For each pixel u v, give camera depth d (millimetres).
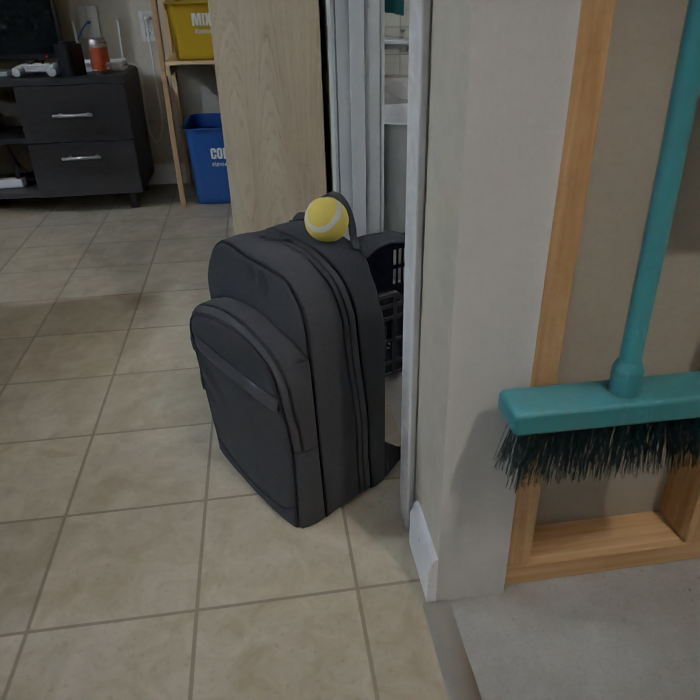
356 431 1053
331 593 957
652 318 866
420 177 780
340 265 954
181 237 2310
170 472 1199
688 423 758
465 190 651
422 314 865
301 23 1636
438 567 908
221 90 1682
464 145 629
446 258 724
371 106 1581
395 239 1003
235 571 996
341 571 992
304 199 1850
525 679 836
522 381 776
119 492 1154
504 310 725
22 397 1424
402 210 1837
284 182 1819
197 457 1235
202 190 2619
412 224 820
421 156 768
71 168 2474
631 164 756
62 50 2304
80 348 1612
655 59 702
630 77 708
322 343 926
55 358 1571
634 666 849
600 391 734
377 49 1522
